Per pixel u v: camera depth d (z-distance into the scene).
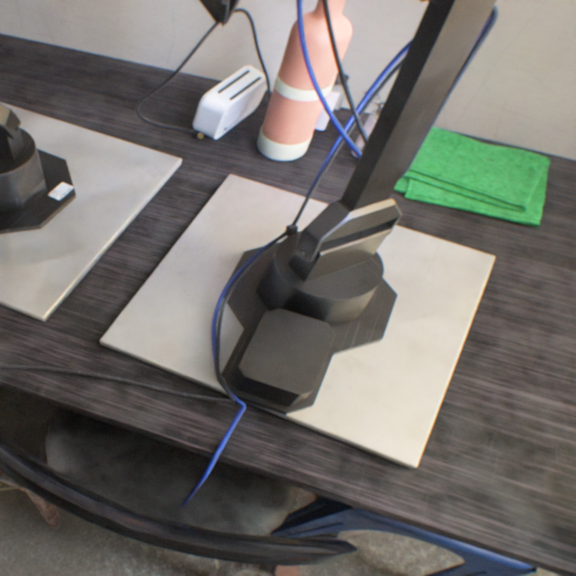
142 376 0.639
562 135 0.863
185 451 0.860
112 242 0.741
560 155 0.894
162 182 0.795
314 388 0.609
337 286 0.595
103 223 0.748
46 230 0.741
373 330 0.649
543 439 0.601
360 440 0.586
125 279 0.714
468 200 0.781
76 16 0.978
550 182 0.814
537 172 0.793
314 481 0.575
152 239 0.750
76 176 0.795
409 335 0.656
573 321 0.683
